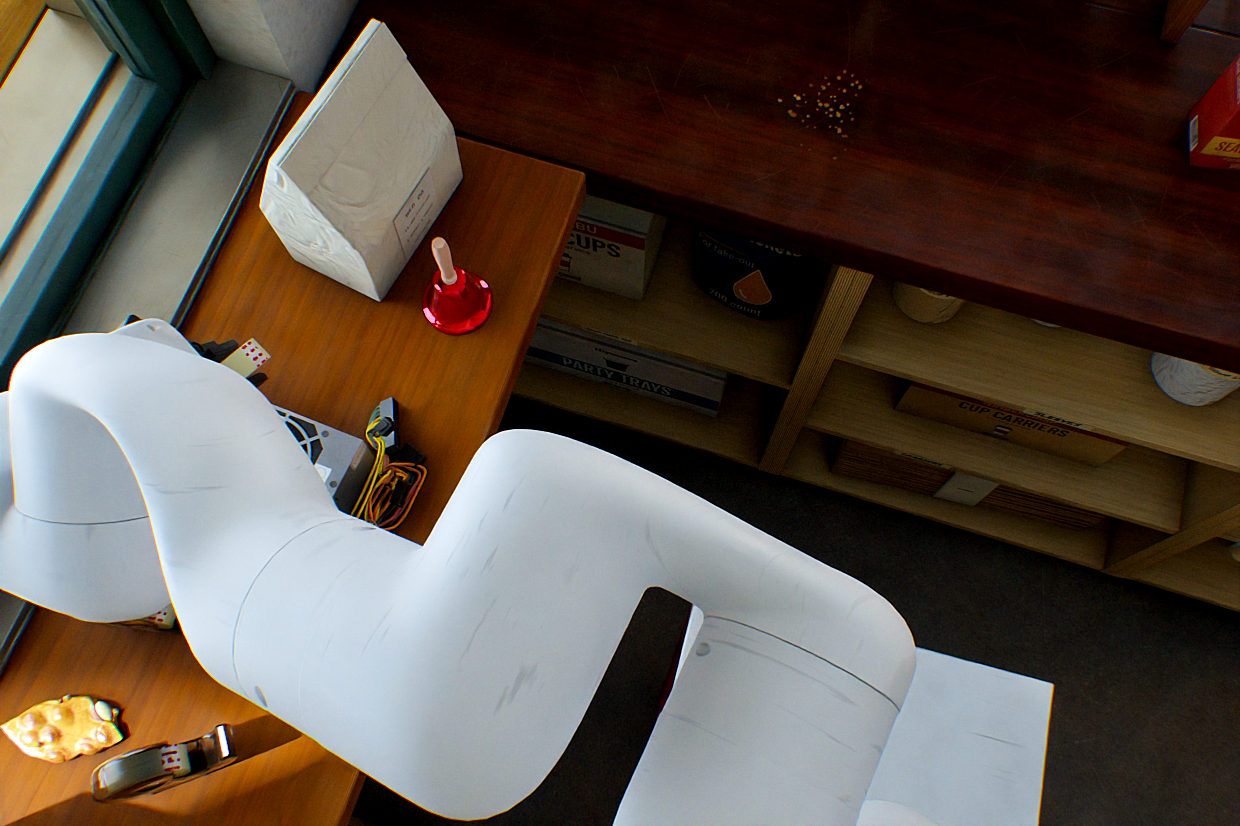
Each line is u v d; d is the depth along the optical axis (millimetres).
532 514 388
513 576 381
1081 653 1861
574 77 1134
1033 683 968
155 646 901
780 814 387
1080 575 1906
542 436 414
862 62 1148
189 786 865
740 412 1879
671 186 1093
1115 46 1160
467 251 1030
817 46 1154
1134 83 1145
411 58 1137
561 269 1519
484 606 378
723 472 1954
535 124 1114
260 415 494
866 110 1128
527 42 1147
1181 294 1064
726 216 1099
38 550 525
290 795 864
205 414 475
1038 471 1590
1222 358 1071
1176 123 1129
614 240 1394
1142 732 1820
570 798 1763
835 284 1202
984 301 1101
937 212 1090
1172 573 1801
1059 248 1079
